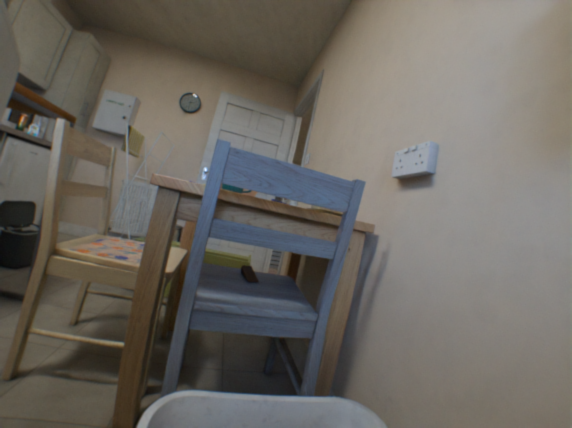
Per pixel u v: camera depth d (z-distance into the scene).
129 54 2.618
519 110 0.418
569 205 0.313
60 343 0.833
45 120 1.899
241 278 0.881
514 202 0.401
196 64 2.819
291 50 2.442
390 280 0.682
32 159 1.710
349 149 1.171
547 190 0.349
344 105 1.370
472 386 0.382
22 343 0.625
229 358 1.059
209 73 2.857
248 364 1.046
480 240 0.451
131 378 0.594
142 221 2.540
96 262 0.710
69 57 2.033
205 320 0.599
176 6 2.073
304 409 0.549
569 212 0.311
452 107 0.594
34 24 1.619
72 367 0.739
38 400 0.576
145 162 2.493
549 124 0.360
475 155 0.503
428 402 0.455
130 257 0.800
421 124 0.702
